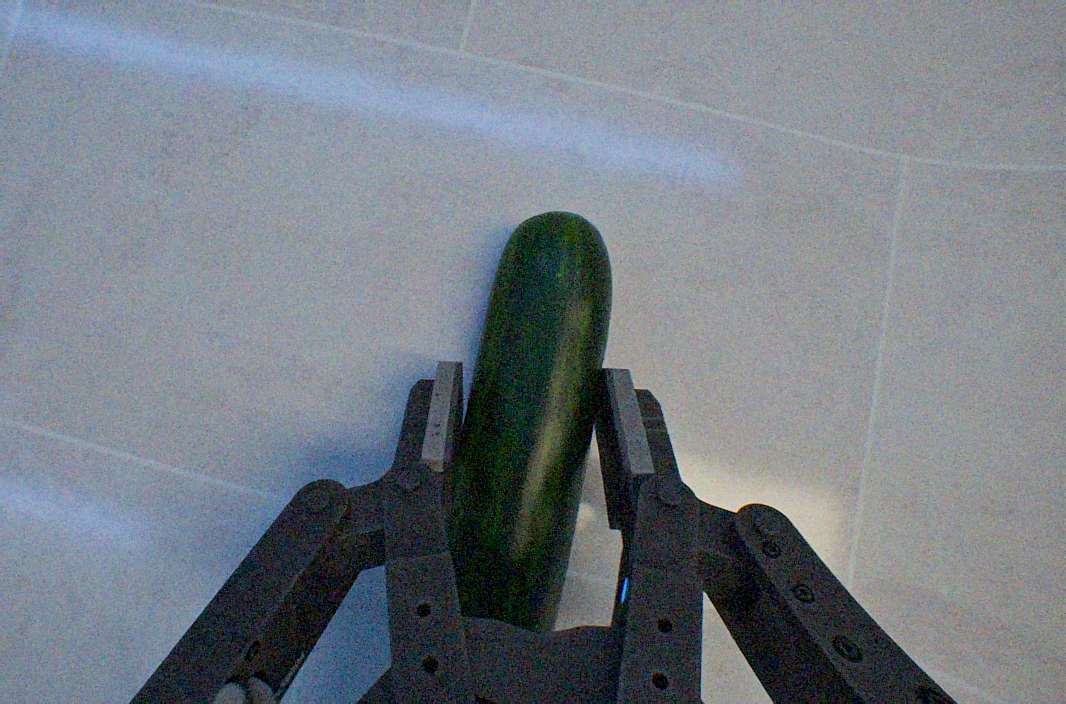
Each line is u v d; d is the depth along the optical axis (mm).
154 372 184
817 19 199
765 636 110
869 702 85
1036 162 190
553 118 195
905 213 188
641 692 81
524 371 148
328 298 187
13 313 187
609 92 196
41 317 187
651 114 195
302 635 110
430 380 153
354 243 189
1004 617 170
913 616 170
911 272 185
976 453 177
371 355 184
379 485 125
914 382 180
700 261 187
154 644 171
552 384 144
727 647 169
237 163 194
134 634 172
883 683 87
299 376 183
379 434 180
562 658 91
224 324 186
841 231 188
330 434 180
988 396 179
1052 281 184
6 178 195
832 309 184
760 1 201
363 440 180
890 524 174
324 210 191
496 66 198
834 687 89
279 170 193
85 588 174
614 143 193
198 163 194
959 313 183
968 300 184
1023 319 183
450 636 89
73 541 176
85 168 195
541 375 145
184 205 192
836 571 172
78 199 193
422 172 193
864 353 182
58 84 200
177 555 175
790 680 99
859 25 199
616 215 190
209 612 98
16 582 175
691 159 192
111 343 185
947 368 181
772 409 179
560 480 142
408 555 103
